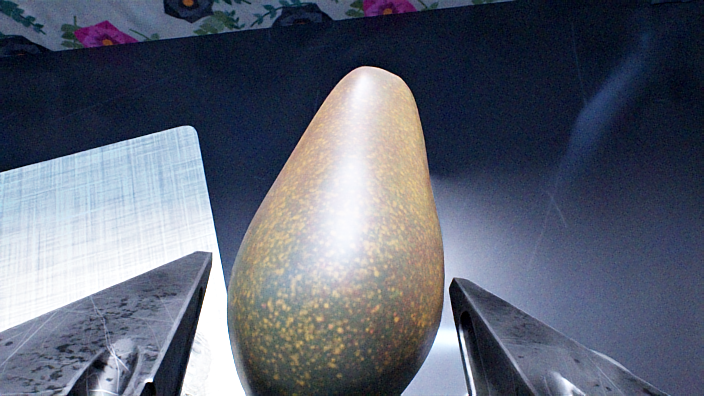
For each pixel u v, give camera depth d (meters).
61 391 0.067
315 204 0.114
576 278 0.415
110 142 0.508
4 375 0.068
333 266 0.104
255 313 0.106
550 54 0.551
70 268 0.434
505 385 0.094
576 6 0.590
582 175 0.467
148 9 0.546
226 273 0.429
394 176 0.124
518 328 0.106
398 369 0.110
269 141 0.502
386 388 0.111
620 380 0.092
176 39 0.585
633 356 0.381
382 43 0.569
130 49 0.579
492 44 0.562
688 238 0.430
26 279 0.431
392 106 0.143
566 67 0.540
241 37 0.583
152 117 0.524
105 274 0.430
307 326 0.101
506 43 0.562
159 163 0.490
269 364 0.104
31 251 0.444
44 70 0.566
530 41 0.562
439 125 0.504
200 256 0.116
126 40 0.581
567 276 0.416
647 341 0.387
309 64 0.556
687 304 0.401
